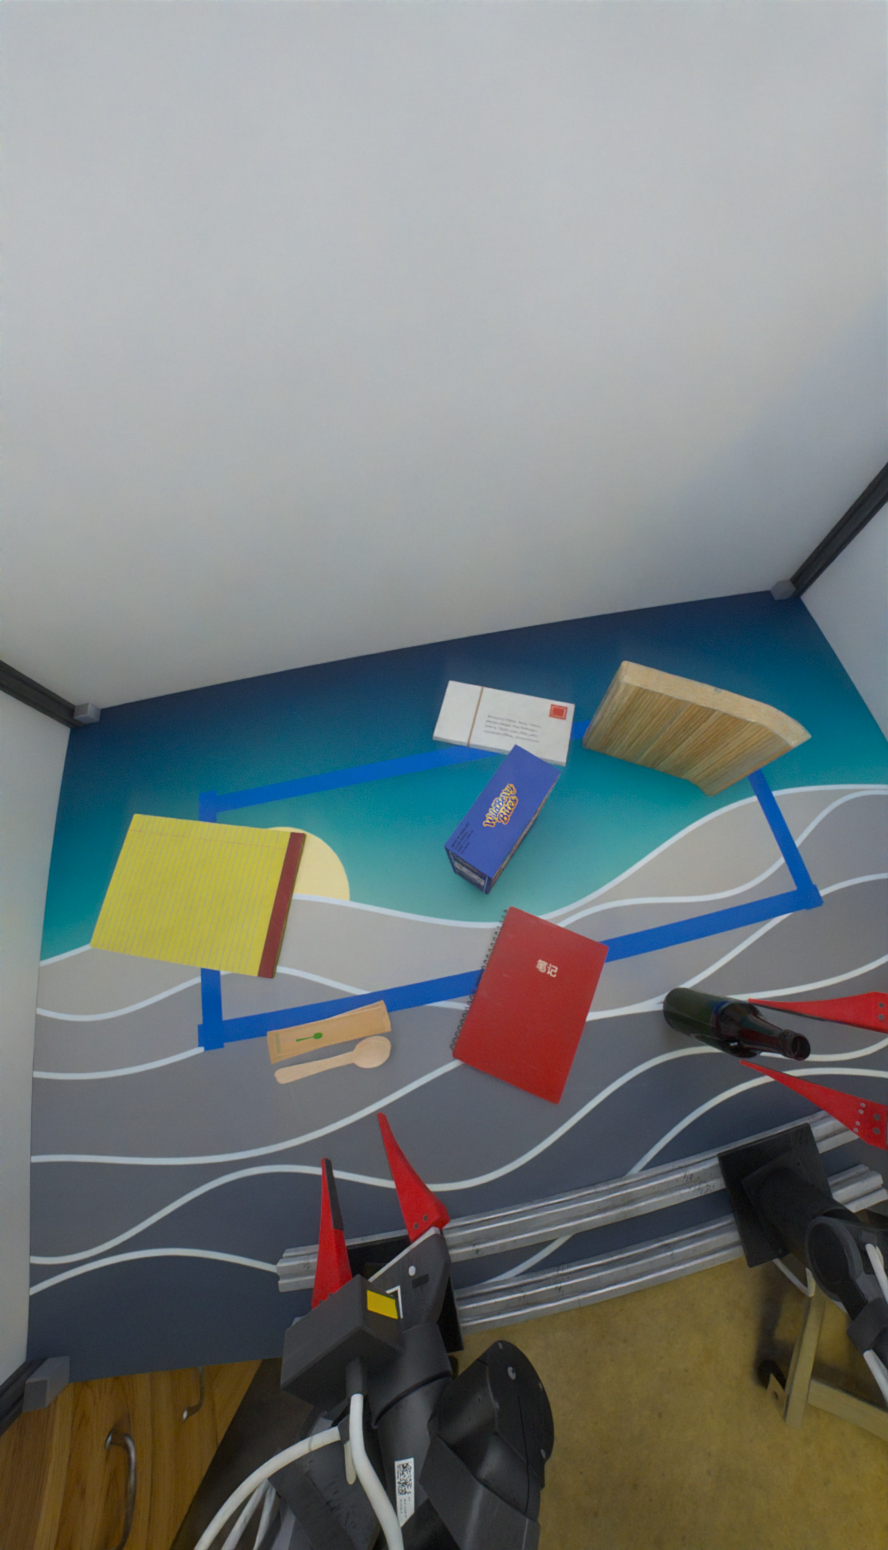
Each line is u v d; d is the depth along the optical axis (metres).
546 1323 1.013
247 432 0.385
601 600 0.733
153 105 0.202
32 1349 0.390
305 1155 0.477
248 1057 0.517
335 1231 0.335
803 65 0.229
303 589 0.580
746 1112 0.488
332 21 0.191
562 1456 0.893
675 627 0.759
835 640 0.732
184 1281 0.423
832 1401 0.850
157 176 0.225
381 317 0.327
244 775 0.660
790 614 0.771
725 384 0.426
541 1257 0.437
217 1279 0.425
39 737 0.629
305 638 0.670
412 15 0.194
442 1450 0.187
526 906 0.585
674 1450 0.891
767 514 0.613
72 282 0.258
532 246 0.300
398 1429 0.207
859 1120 0.294
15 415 0.318
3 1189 0.422
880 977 0.540
